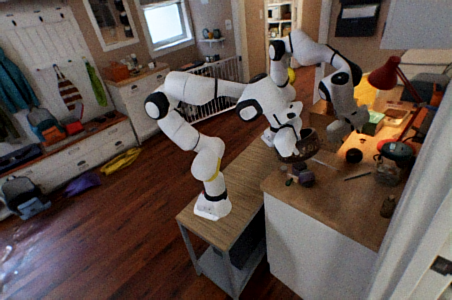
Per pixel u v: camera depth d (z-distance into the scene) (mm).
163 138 3364
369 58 2240
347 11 2175
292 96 1502
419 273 619
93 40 2887
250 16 3479
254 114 821
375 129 1298
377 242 835
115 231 2100
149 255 1842
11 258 2054
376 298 796
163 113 930
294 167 1139
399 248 638
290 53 1228
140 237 2000
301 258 1216
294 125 882
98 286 1705
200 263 1553
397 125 1347
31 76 2575
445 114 438
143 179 2656
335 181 1102
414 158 1046
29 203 2356
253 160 1590
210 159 1027
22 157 2437
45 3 2483
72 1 2638
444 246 551
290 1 4778
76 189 2554
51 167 2592
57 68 2696
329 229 959
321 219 965
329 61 1079
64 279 1799
